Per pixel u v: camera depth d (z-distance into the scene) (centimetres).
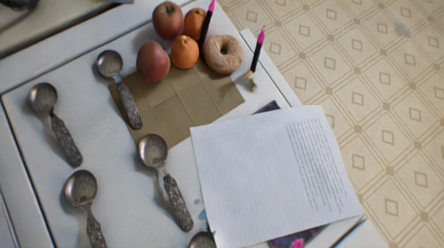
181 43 73.7
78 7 81.5
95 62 75.8
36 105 70.0
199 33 78.6
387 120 193.1
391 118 194.0
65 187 62.8
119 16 81.7
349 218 67.5
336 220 66.6
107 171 66.2
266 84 78.3
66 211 62.3
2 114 68.6
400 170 181.2
